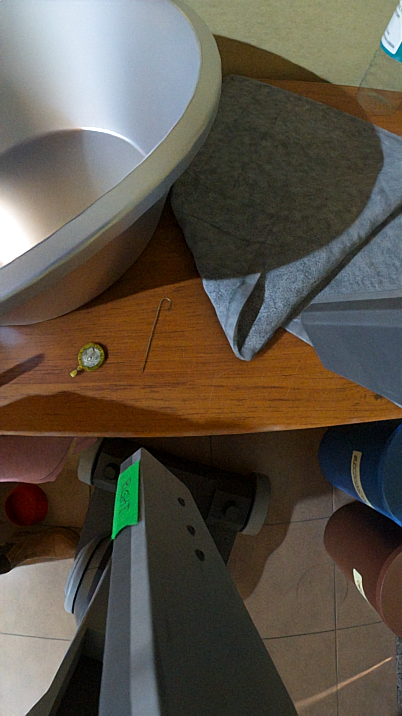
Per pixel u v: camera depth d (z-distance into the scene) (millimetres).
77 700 211
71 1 180
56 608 832
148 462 63
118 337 231
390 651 791
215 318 234
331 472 840
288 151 270
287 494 923
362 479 645
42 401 220
